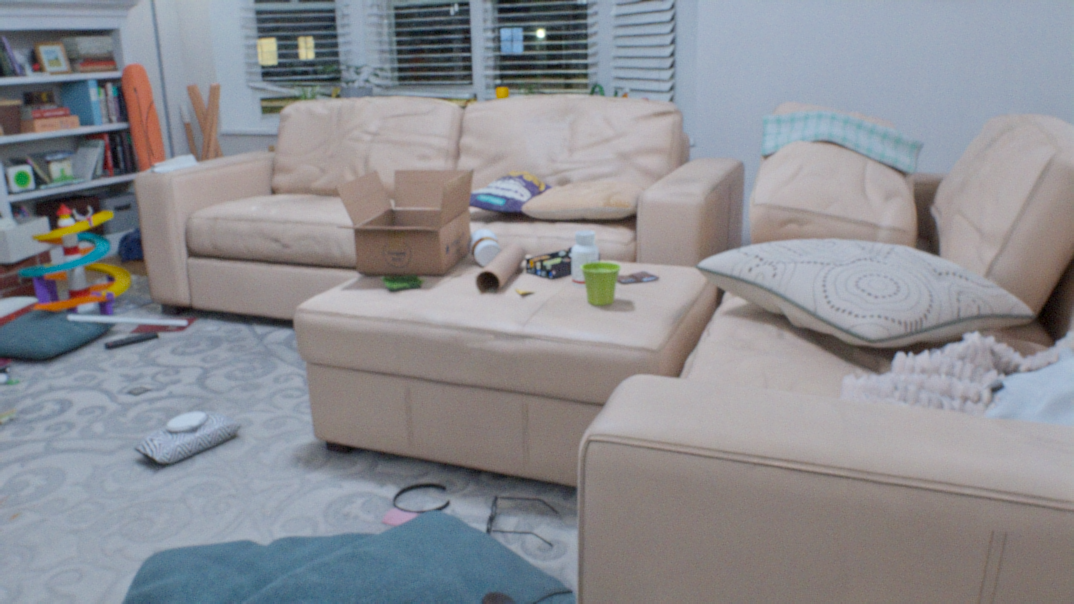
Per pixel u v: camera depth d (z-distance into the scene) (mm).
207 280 3177
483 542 1431
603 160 3029
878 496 817
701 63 3705
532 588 1326
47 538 1766
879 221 2062
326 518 1838
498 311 1885
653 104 3050
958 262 1885
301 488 1969
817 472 840
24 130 4011
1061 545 759
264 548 1490
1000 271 1744
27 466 2090
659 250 2479
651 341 1708
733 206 2921
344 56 5244
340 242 2889
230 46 4977
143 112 4332
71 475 2042
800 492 842
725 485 870
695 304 1995
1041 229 1685
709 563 900
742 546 880
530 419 1861
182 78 5099
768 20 3528
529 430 1870
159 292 3270
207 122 4782
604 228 2619
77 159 4362
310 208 3062
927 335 1442
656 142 3001
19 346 2802
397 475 2023
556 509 1857
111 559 1690
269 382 2619
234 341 3006
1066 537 757
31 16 3869
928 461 825
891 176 2222
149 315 3338
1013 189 1738
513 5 4707
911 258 1580
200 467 2078
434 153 3309
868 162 2246
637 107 3052
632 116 3039
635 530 923
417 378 1954
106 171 4411
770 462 859
